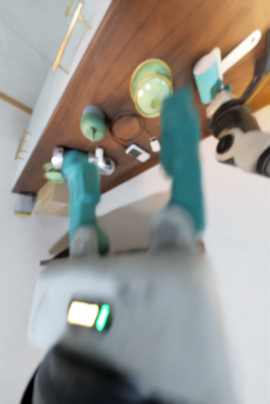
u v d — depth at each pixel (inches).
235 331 14.65
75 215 3.20
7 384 26.32
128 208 30.08
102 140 21.51
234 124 8.72
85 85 14.10
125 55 12.26
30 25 30.67
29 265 34.36
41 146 21.16
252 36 11.88
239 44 12.49
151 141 22.14
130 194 30.62
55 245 40.35
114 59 12.42
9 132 40.29
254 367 13.24
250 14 10.83
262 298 13.85
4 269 30.79
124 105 16.59
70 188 3.71
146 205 26.79
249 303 14.40
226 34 11.76
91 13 14.20
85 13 16.72
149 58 12.66
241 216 16.42
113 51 11.91
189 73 14.20
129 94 15.46
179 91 2.34
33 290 33.47
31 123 38.16
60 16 30.01
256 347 13.43
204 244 18.22
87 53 11.84
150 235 2.04
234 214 16.93
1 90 41.63
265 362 12.86
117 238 30.40
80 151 23.26
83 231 2.79
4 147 38.14
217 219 18.05
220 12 10.55
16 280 31.73
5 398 25.67
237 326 14.63
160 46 11.97
